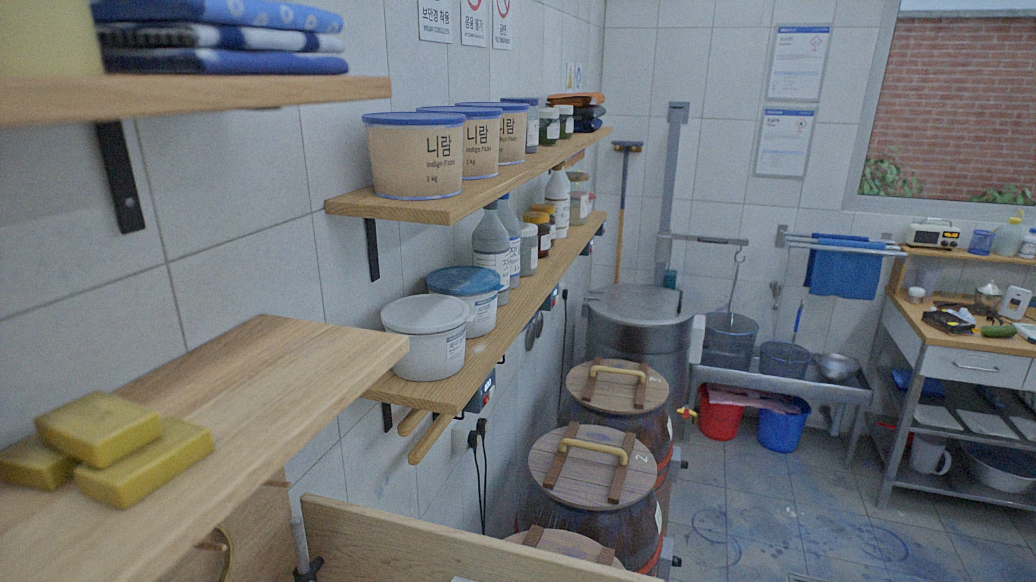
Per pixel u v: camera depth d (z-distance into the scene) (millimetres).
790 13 2519
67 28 354
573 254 1700
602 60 2808
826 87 2575
